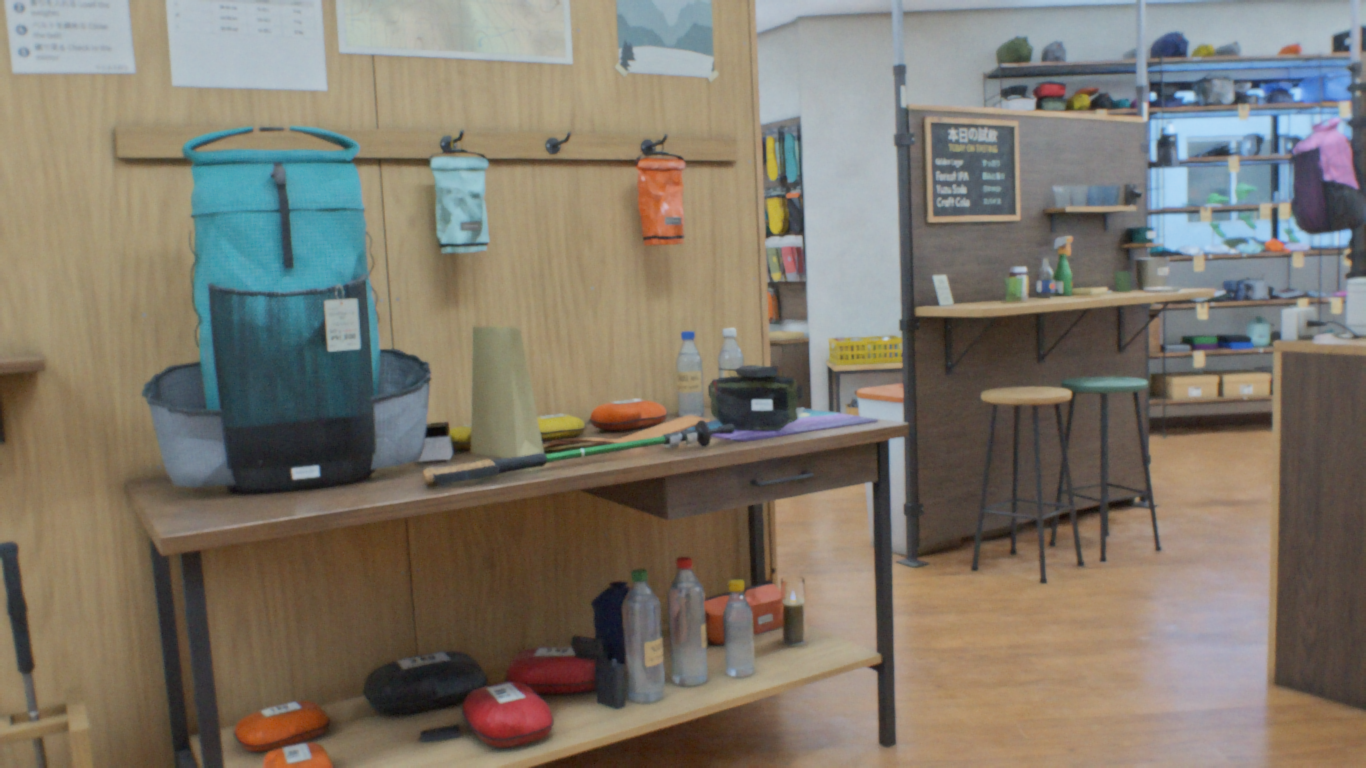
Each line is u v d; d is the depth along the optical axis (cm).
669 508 214.6
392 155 233.9
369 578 239.5
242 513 177.9
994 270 406.7
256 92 220.4
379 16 232.1
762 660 247.5
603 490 237.0
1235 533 414.9
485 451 224.7
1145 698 268.1
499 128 248.2
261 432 187.4
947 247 393.3
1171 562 381.7
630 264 268.3
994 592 358.9
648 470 207.5
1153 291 418.1
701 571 285.4
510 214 251.1
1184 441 612.6
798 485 230.9
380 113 233.9
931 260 389.6
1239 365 655.7
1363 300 261.7
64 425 206.1
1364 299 261.4
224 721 225.2
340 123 229.6
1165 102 611.0
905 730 257.7
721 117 279.2
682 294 276.7
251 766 203.2
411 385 215.6
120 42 206.4
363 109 231.9
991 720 260.6
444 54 240.1
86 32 203.2
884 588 245.2
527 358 255.7
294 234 189.3
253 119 220.4
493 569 254.8
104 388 209.4
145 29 208.7
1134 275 450.3
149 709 217.3
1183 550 395.8
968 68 638.4
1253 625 314.5
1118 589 355.0
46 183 201.7
